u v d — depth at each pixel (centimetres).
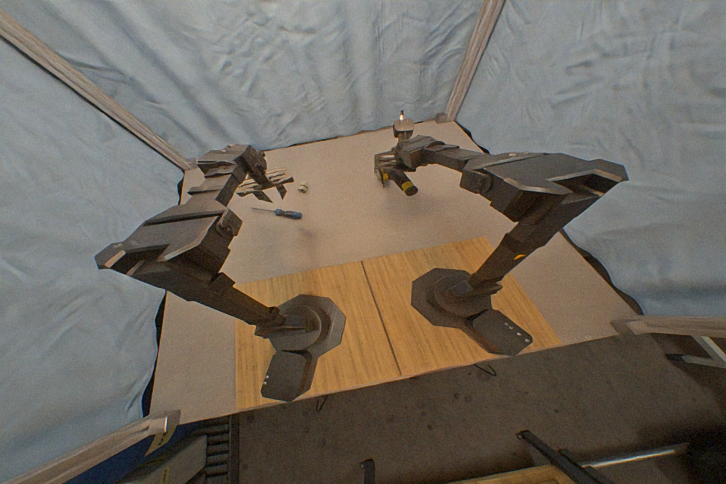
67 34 49.4
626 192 46.2
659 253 44.9
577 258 57.5
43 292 39.2
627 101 40.6
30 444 33.4
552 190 16.2
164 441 79.0
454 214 67.5
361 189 75.7
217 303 24.8
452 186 73.1
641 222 44.8
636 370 105.5
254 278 62.1
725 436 72.6
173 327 57.0
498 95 67.1
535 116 58.7
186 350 53.9
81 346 41.9
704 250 39.0
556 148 55.2
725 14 29.1
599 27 41.3
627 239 48.7
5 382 32.0
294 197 76.4
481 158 24.4
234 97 68.2
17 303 36.4
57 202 45.5
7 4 44.0
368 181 77.3
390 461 96.6
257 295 57.9
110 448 38.0
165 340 55.5
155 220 22.9
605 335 48.4
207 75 61.8
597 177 17.2
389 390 109.4
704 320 37.6
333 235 67.2
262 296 57.6
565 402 101.7
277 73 65.0
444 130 87.9
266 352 50.8
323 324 46.5
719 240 37.0
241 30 54.4
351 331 51.6
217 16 51.2
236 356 50.9
